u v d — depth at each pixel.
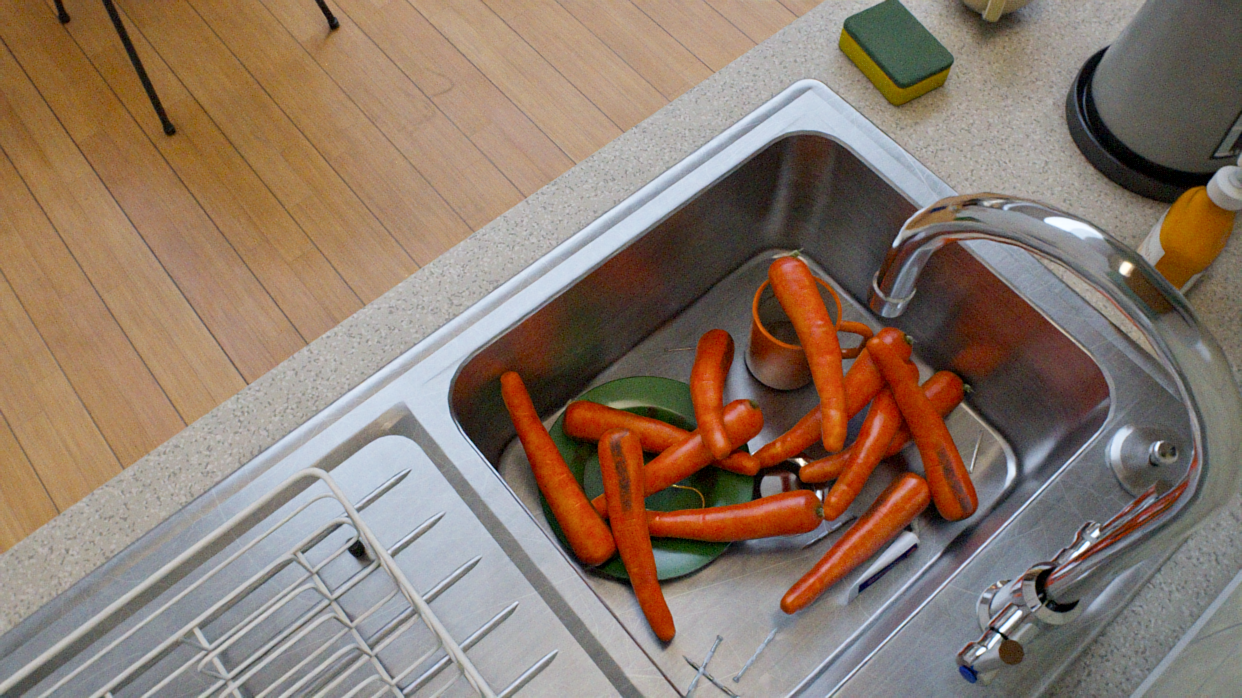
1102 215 0.864
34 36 2.191
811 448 0.946
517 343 0.834
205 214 1.964
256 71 2.136
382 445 0.770
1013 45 0.955
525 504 0.921
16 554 0.725
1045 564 0.640
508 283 0.827
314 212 1.966
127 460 1.726
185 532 0.731
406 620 0.708
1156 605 0.708
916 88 0.907
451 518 0.743
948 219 0.482
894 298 0.564
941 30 0.964
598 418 0.906
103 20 2.211
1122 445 0.755
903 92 0.901
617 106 2.087
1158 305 0.411
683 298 0.995
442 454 0.760
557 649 0.700
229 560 0.662
